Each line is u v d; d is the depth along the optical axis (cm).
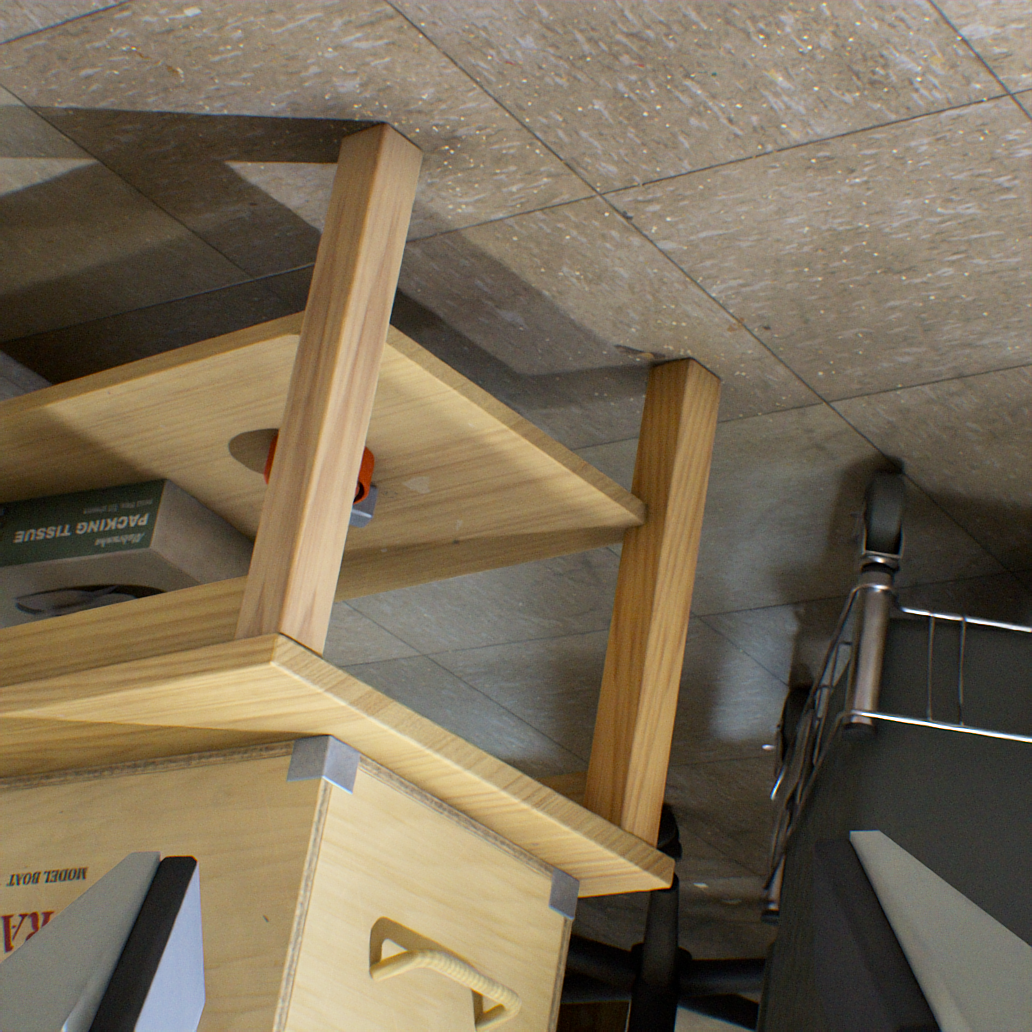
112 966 13.3
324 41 179.5
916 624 216.0
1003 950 12.6
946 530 228.0
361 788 178.8
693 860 309.4
